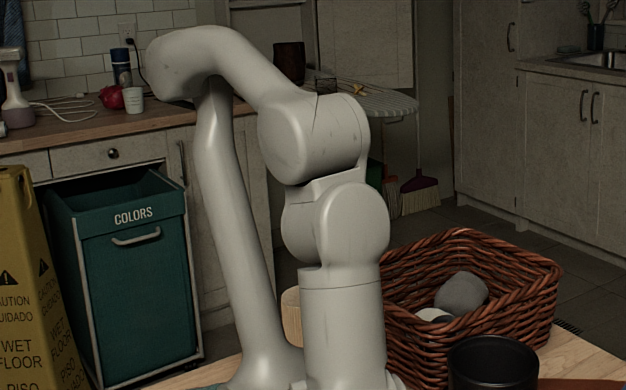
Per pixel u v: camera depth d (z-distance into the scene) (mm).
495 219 3768
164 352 2360
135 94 2418
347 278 521
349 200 524
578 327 2683
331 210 515
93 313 2184
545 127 3295
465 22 3632
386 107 2426
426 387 859
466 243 1107
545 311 998
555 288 946
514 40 3352
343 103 547
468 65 3672
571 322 2719
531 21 3361
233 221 688
